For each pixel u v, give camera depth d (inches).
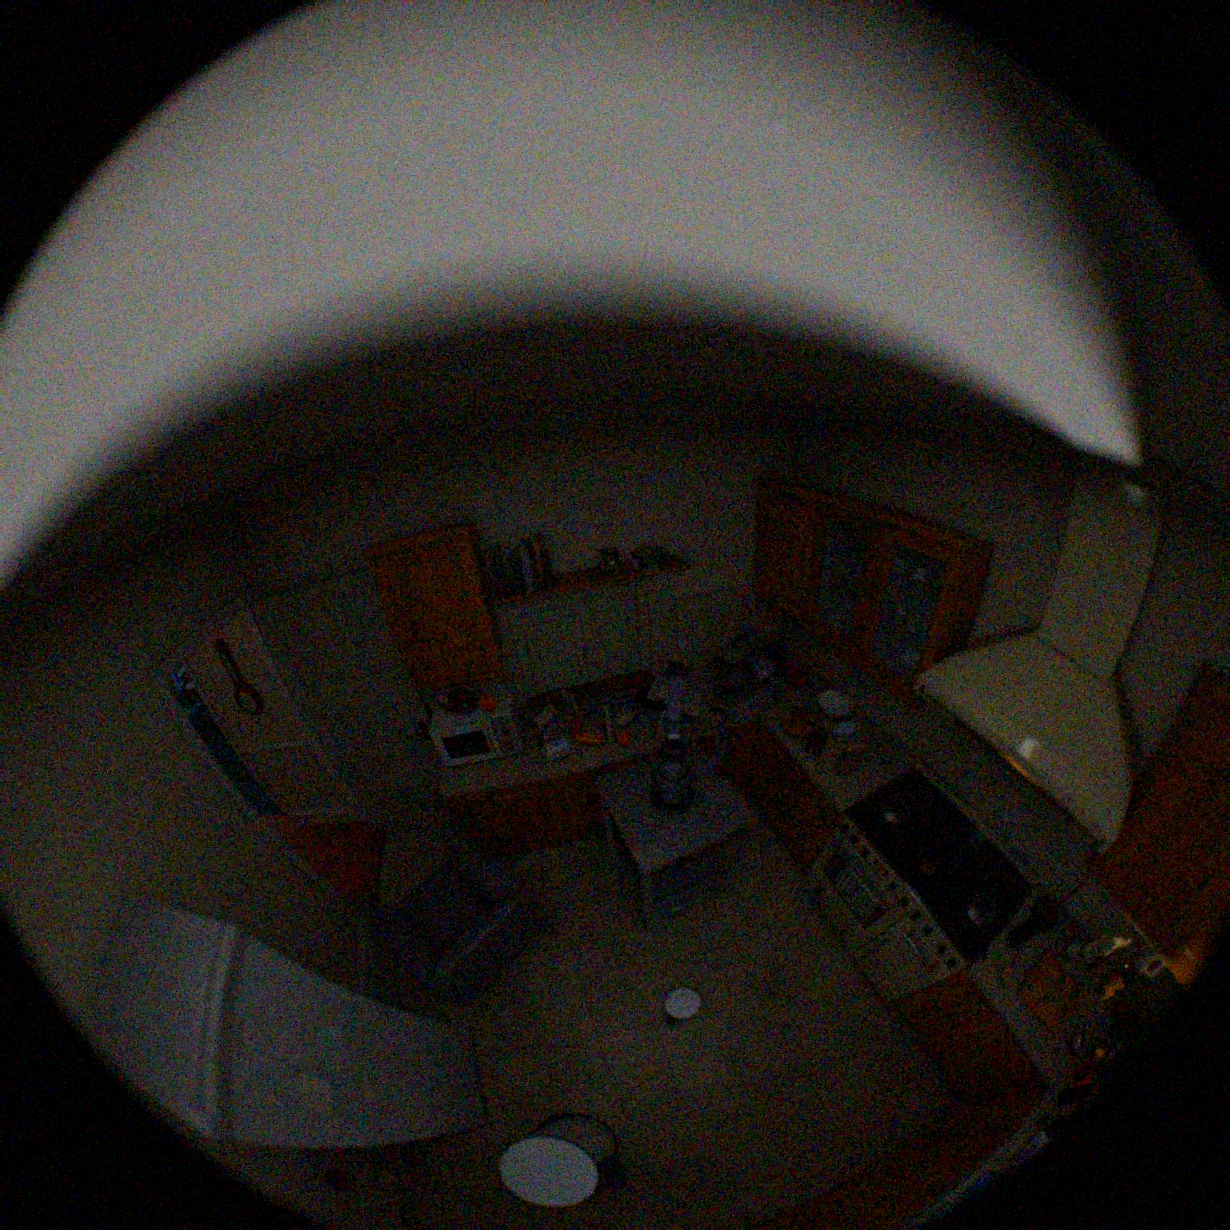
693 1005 46.17
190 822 28.20
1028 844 33.50
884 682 59.54
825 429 74.46
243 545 57.17
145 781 22.12
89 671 16.16
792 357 22.84
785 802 80.45
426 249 2.42
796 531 77.56
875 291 3.52
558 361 23.50
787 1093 28.58
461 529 60.98
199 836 28.87
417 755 87.04
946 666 41.95
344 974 44.65
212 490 33.95
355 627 69.76
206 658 63.00
